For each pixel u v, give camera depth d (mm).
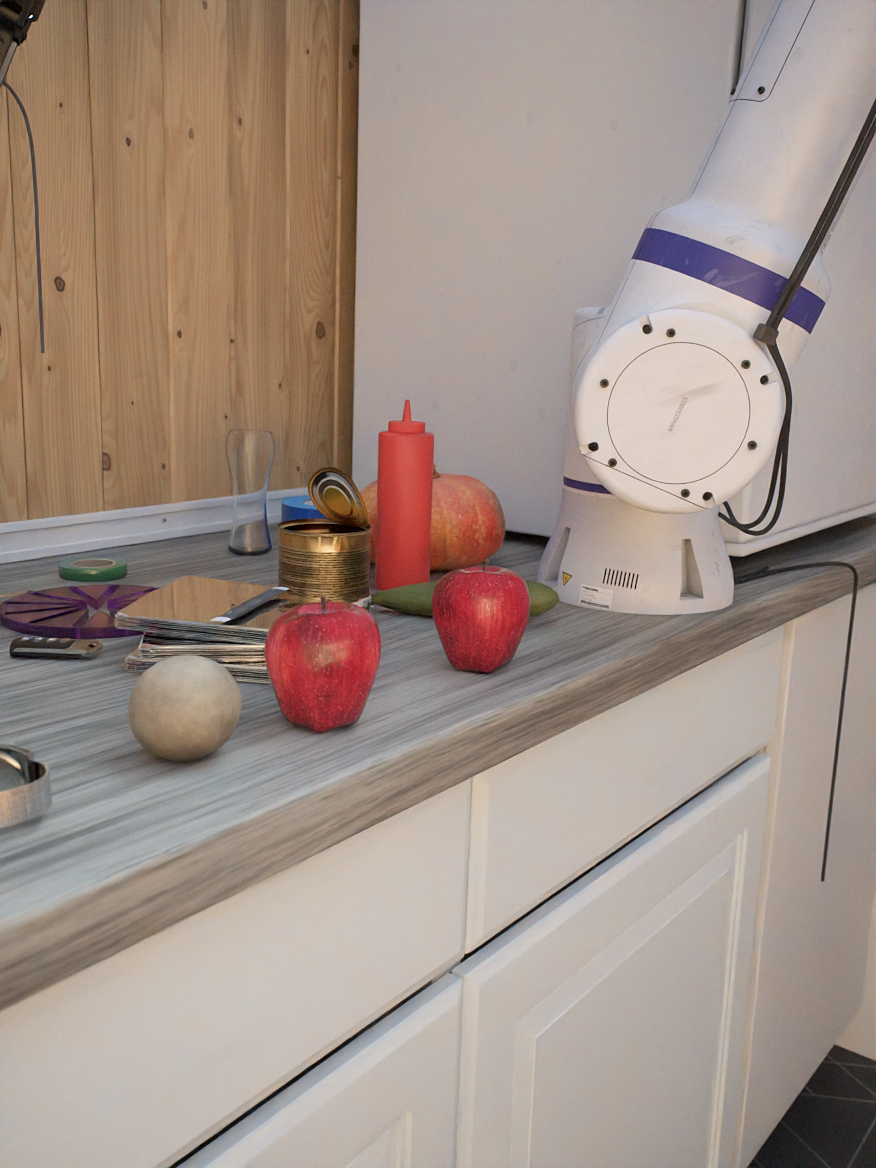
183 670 660
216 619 829
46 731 723
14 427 1210
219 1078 655
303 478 1576
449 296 1439
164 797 628
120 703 780
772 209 864
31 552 1231
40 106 1179
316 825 653
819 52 841
